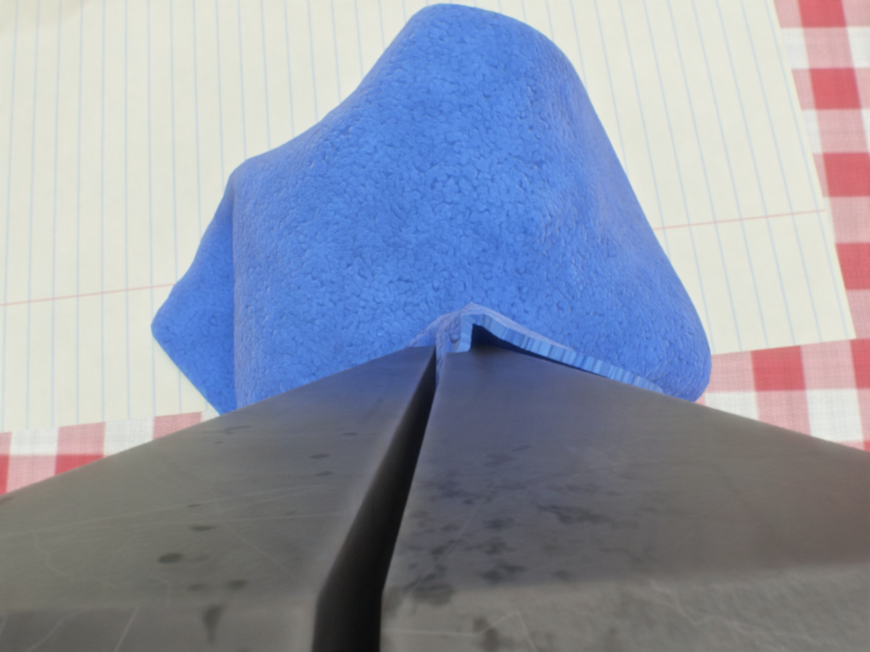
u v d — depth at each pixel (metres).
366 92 0.118
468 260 0.114
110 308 0.171
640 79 0.178
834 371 0.161
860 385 0.160
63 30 0.189
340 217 0.117
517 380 0.063
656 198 0.171
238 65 0.184
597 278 0.123
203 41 0.186
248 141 0.179
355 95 0.120
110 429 0.165
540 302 0.117
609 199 0.136
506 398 0.054
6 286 0.174
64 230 0.176
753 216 0.169
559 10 0.183
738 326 0.164
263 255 0.126
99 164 0.180
